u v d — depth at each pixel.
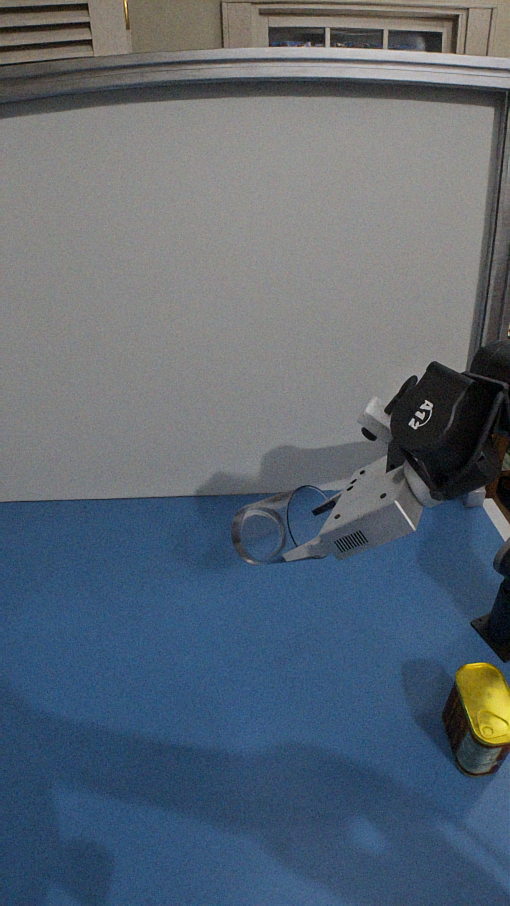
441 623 0.704
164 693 0.621
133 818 0.482
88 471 0.958
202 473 0.969
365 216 0.743
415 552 0.837
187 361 0.855
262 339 0.841
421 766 0.523
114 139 0.671
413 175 0.710
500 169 0.690
